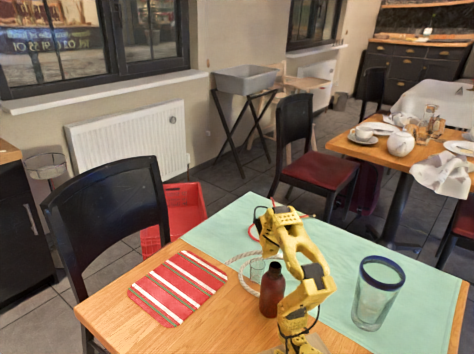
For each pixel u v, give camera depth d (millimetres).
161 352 672
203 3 2414
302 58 3785
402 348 695
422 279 868
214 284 829
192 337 703
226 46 2751
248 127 3403
